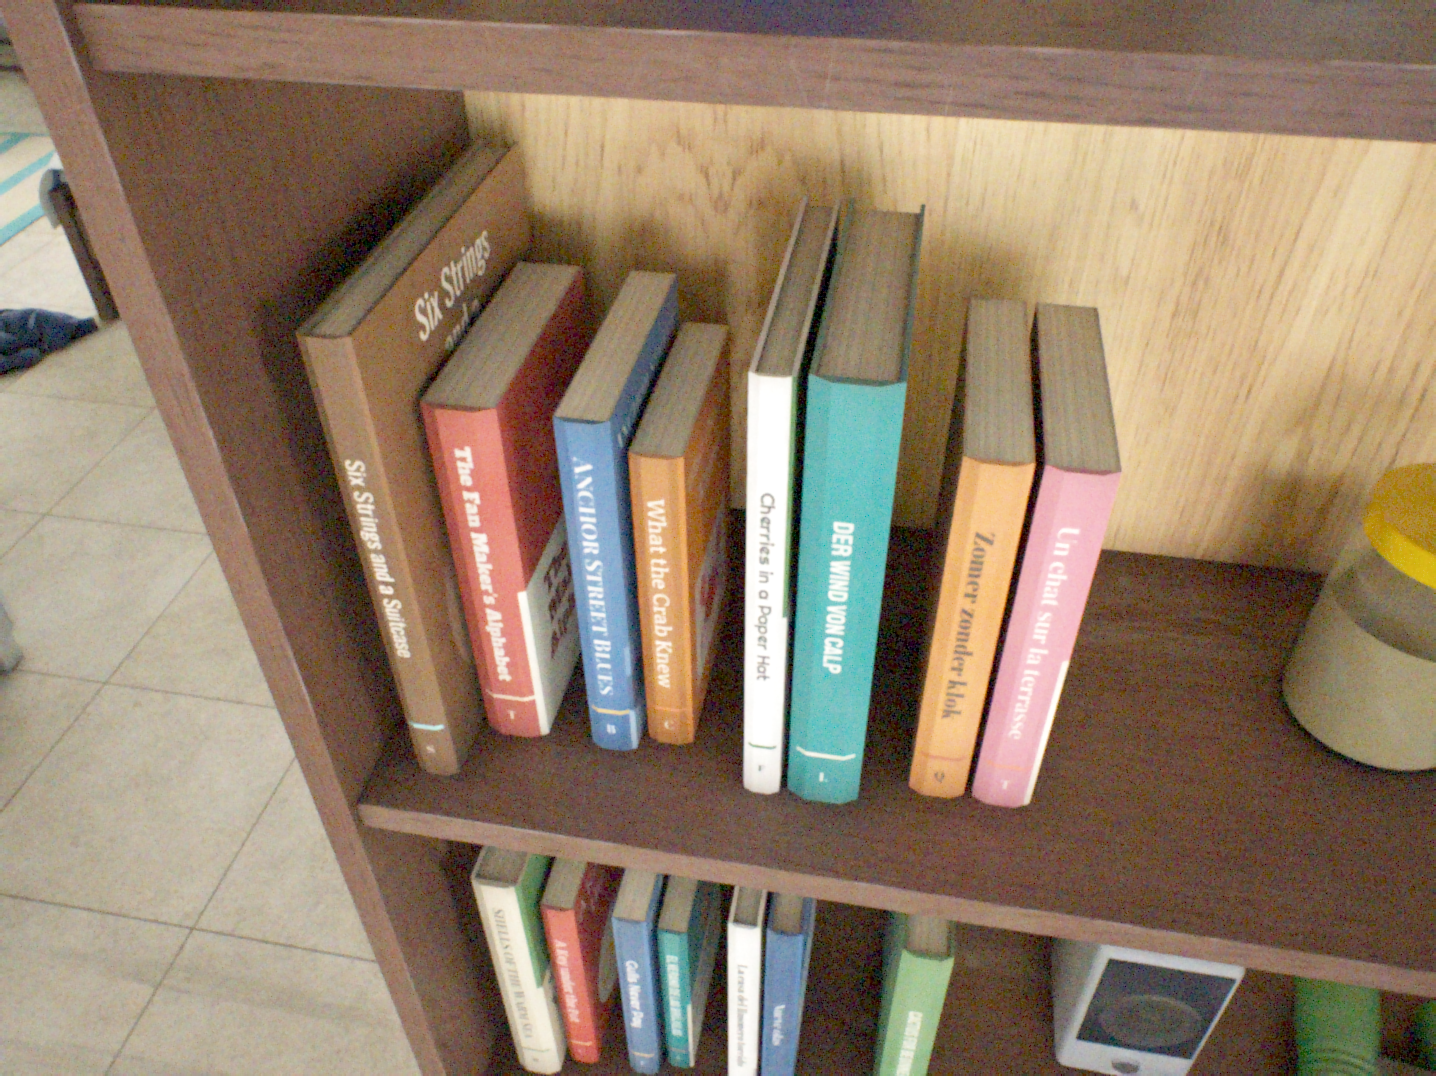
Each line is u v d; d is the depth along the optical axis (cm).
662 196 58.6
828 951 86.6
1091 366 46.3
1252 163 52.1
